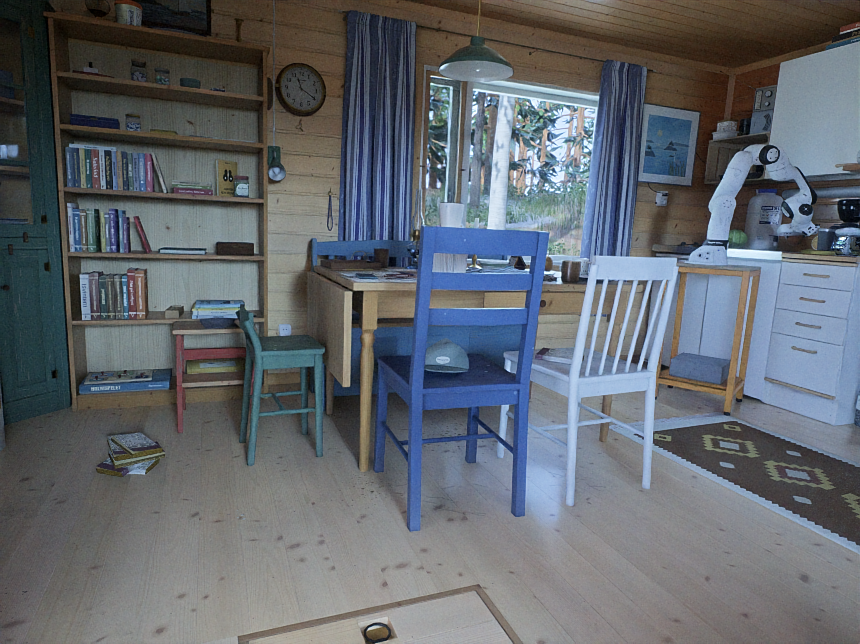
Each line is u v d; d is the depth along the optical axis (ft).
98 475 6.623
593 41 11.843
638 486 7.003
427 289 5.338
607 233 12.478
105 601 4.480
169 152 9.351
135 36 8.380
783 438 8.942
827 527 6.170
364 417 6.926
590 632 4.385
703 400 10.919
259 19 9.529
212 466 7.006
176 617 4.338
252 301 10.261
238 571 4.940
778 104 11.355
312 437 8.105
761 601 4.864
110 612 4.359
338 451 7.650
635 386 6.738
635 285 6.238
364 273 7.620
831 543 5.870
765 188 12.776
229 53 9.018
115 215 8.624
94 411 8.749
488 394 5.902
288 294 10.503
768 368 10.684
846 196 11.045
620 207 12.426
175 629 4.211
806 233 10.462
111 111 8.950
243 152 9.772
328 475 6.906
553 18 10.778
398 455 7.609
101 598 4.512
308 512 6.002
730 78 13.472
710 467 7.660
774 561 5.487
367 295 6.640
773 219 11.877
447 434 8.472
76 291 8.804
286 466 7.105
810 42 11.409
